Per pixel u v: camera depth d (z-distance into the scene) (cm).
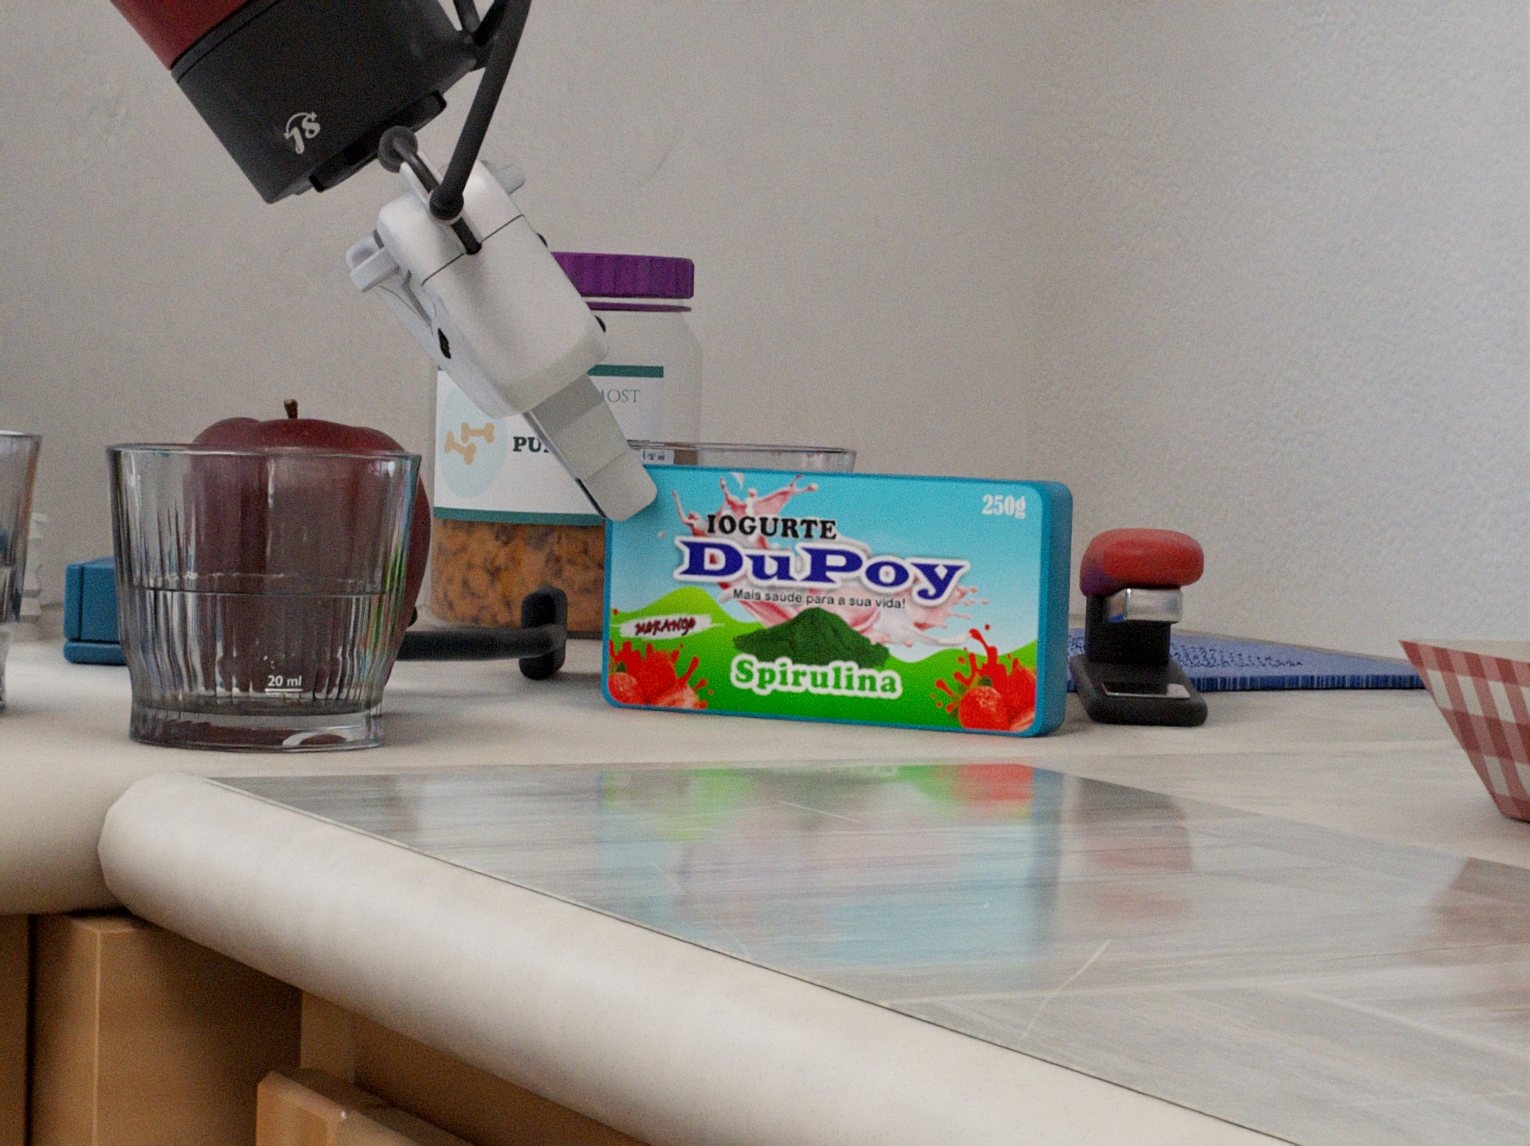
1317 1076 63.9
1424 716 134.9
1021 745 119.9
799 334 184.9
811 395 185.4
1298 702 139.1
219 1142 105.6
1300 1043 67.1
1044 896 84.8
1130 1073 63.7
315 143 124.2
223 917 96.0
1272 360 171.9
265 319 173.7
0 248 168.5
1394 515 163.8
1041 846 93.8
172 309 171.9
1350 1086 63.1
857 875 87.3
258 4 123.5
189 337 172.3
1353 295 166.6
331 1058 100.5
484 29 127.3
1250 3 173.7
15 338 169.0
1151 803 103.9
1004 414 189.9
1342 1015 70.2
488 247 118.7
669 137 181.6
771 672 126.1
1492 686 100.8
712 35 182.2
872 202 186.2
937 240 187.8
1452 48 160.6
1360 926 81.7
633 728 121.4
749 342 183.9
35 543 149.4
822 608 125.3
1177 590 128.2
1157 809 102.5
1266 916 82.8
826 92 184.9
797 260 184.7
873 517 124.4
